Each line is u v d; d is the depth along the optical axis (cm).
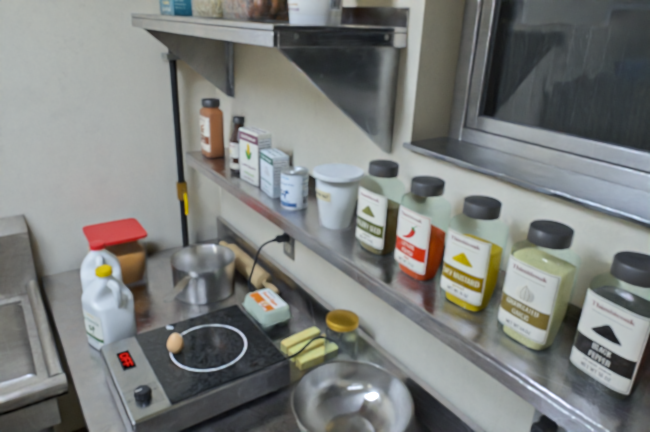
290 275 167.0
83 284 151.7
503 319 82.1
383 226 105.0
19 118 161.8
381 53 106.4
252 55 166.1
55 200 176.0
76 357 139.1
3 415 125.1
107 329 138.3
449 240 88.8
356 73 104.3
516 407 100.3
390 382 122.7
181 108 190.9
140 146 186.8
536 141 100.1
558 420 70.3
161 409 110.0
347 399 125.3
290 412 123.0
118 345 130.2
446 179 104.8
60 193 176.2
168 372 120.7
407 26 105.7
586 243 82.0
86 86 169.9
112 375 120.1
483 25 105.4
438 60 108.6
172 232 205.6
